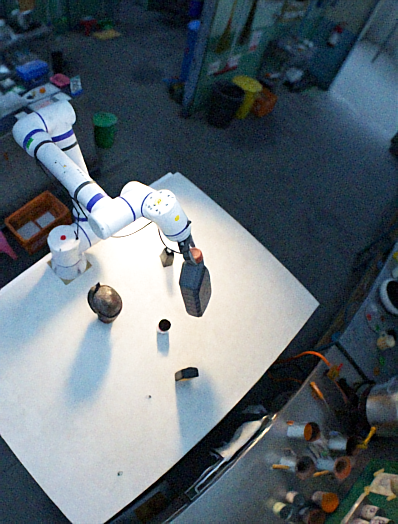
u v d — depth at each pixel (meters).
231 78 3.306
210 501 1.322
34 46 4.278
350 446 1.293
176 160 3.191
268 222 2.906
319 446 1.421
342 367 1.544
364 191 3.131
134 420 1.465
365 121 3.733
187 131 3.379
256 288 1.709
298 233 2.865
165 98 3.632
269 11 2.528
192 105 3.349
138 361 1.570
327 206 3.011
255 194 3.035
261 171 3.164
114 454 1.406
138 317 1.653
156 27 4.570
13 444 1.420
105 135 3.054
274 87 3.478
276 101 3.728
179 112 3.504
